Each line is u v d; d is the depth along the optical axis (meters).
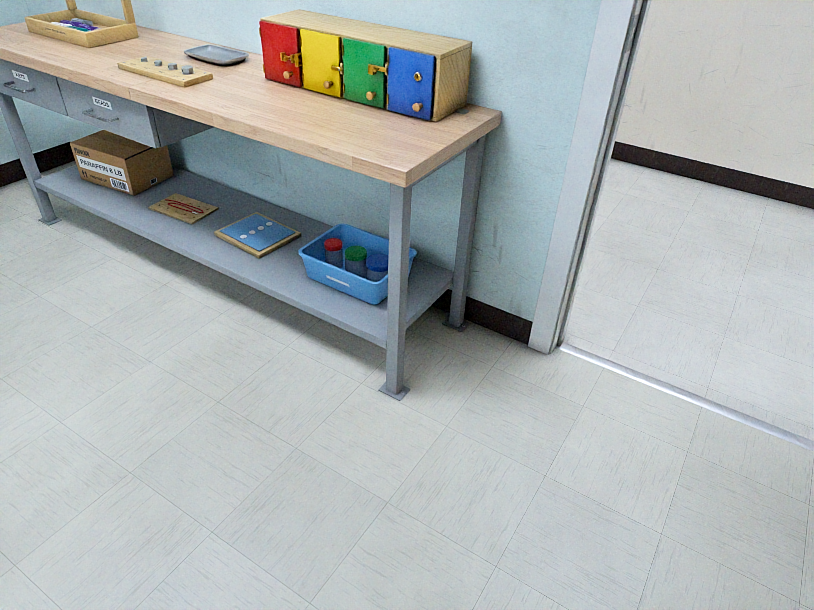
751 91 2.790
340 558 1.375
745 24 2.675
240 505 1.477
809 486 1.580
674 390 1.849
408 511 1.480
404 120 1.547
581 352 1.979
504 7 1.495
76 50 1.969
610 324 2.110
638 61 2.991
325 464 1.585
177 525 1.428
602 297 2.240
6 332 1.968
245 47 2.039
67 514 1.442
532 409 1.769
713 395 1.842
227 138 2.328
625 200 2.896
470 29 1.572
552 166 1.638
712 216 2.793
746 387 1.875
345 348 1.960
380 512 1.475
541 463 1.611
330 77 1.642
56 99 1.980
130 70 1.794
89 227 2.525
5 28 2.168
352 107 1.613
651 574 1.369
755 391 1.862
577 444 1.668
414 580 1.339
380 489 1.528
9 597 1.279
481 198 1.818
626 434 1.704
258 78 1.792
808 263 2.484
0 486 1.498
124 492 1.496
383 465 1.589
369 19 1.722
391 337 1.666
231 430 1.667
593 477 1.580
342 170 2.077
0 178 2.776
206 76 1.748
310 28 1.612
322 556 1.377
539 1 1.442
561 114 1.552
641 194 2.955
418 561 1.375
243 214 2.254
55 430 1.647
